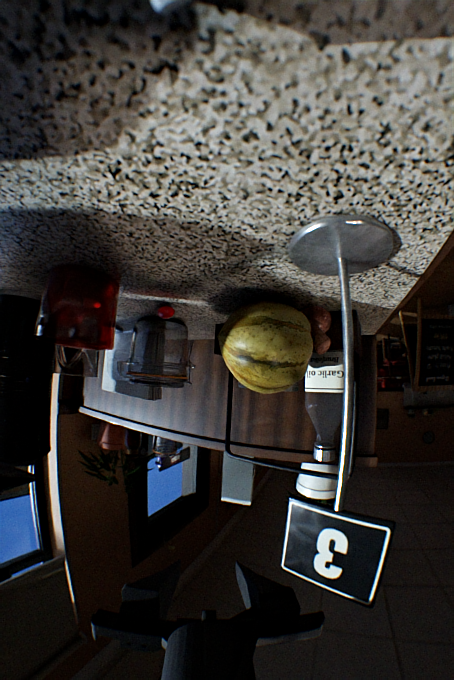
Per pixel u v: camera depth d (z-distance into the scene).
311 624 0.097
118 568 1.024
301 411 0.566
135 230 0.123
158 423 0.737
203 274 0.182
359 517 0.092
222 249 0.143
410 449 4.214
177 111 0.055
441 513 2.117
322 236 0.112
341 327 0.243
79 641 0.584
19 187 0.076
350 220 0.098
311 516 0.110
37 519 0.804
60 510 0.815
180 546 1.642
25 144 0.055
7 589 0.448
